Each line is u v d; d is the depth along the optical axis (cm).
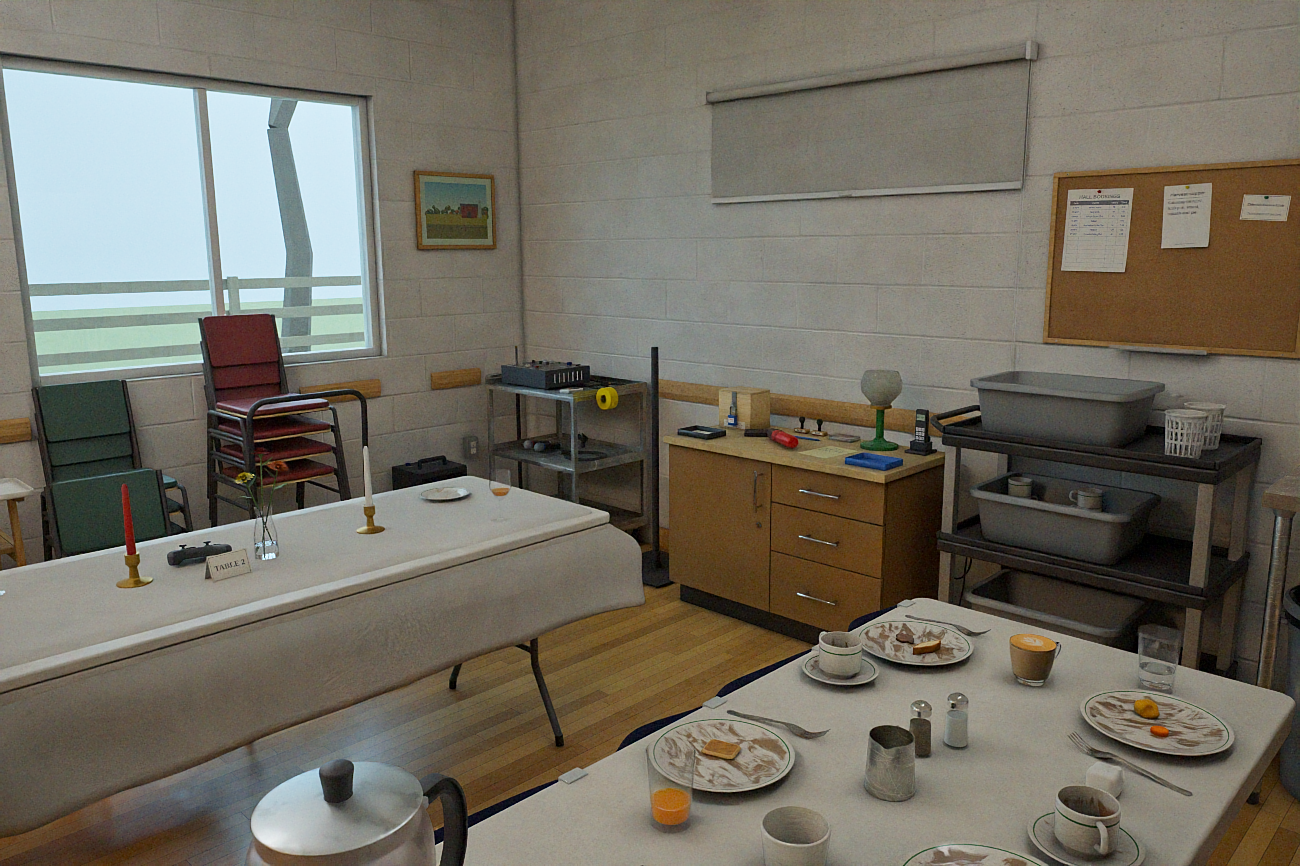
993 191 357.1
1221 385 313.0
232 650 214.5
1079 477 348.9
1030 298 352.7
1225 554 315.0
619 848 130.9
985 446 318.4
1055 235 342.4
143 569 246.6
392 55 482.4
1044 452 304.8
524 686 345.5
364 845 88.9
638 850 130.4
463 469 504.9
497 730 314.0
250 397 440.8
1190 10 305.1
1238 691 175.9
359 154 484.6
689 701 333.3
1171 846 130.6
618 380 505.7
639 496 512.6
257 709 219.6
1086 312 338.5
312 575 239.0
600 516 293.8
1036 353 353.9
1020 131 345.5
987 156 355.1
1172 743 156.2
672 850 130.4
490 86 526.0
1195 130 308.5
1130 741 155.5
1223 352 309.9
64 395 390.4
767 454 372.2
